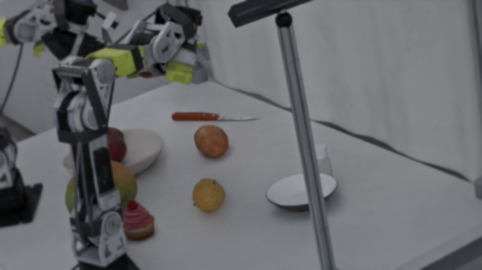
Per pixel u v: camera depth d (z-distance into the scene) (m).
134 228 2.285
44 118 4.937
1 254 2.354
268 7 1.798
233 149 2.626
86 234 2.068
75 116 2.003
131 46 2.097
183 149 2.678
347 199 2.300
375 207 2.248
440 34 2.212
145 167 2.587
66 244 2.343
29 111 5.078
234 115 2.811
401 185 2.312
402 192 2.284
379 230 2.161
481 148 2.213
